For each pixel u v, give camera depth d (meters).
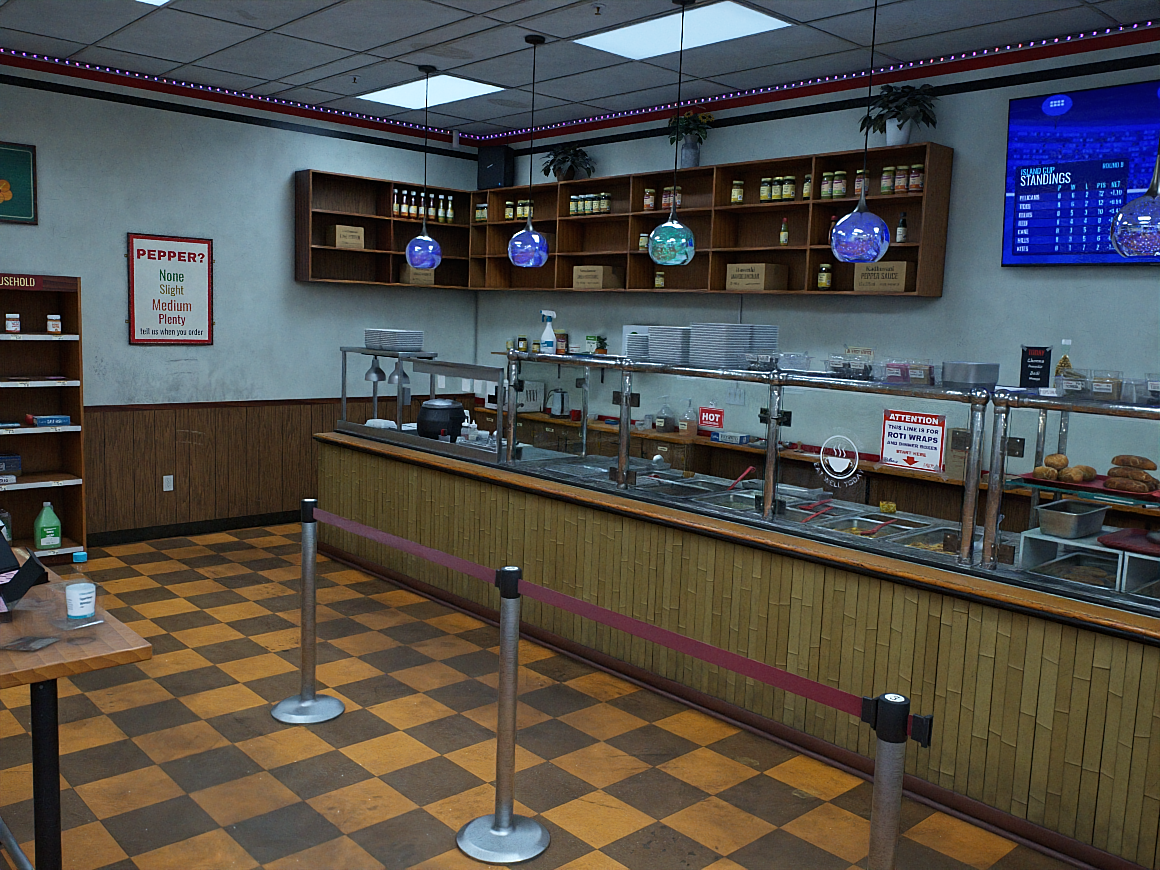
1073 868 3.364
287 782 3.760
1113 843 3.299
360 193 8.294
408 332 6.791
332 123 8.064
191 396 7.535
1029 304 5.518
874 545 4.074
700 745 4.223
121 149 7.005
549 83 6.872
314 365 8.196
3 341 6.631
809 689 2.446
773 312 6.788
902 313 6.085
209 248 7.489
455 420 6.567
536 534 5.425
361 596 6.201
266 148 7.715
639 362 5.033
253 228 7.716
